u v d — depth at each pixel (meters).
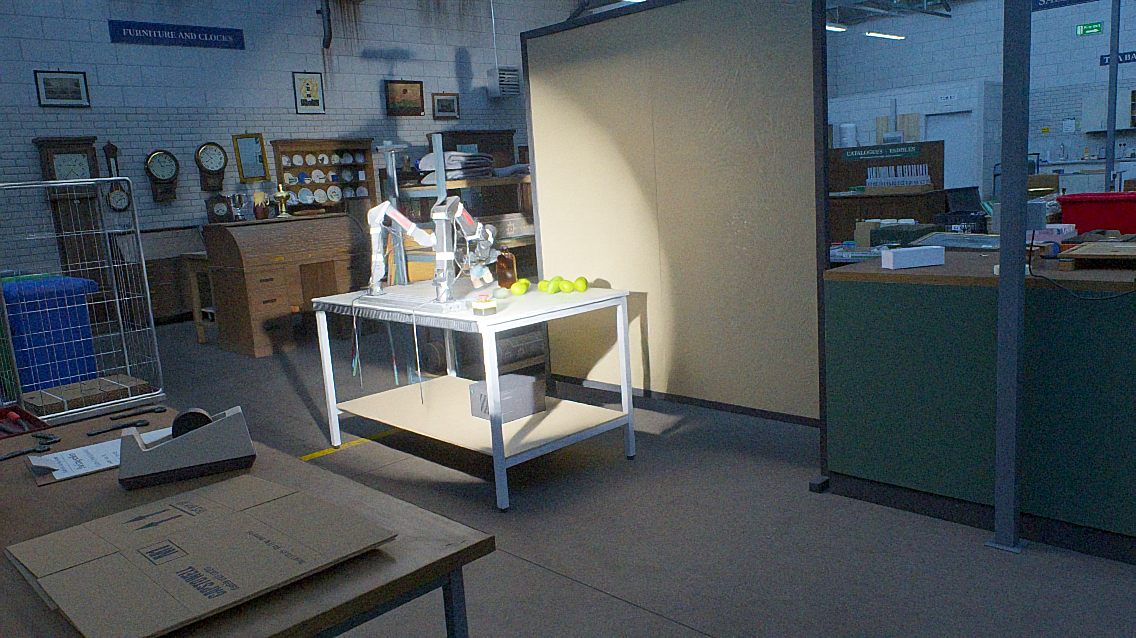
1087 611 2.398
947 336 2.920
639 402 4.878
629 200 3.947
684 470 3.735
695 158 3.642
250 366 6.703
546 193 4.337
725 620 2.484
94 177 8.831
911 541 2.904
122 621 1.042
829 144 18.401
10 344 4.571
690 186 3.685
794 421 3.505
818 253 3.296
